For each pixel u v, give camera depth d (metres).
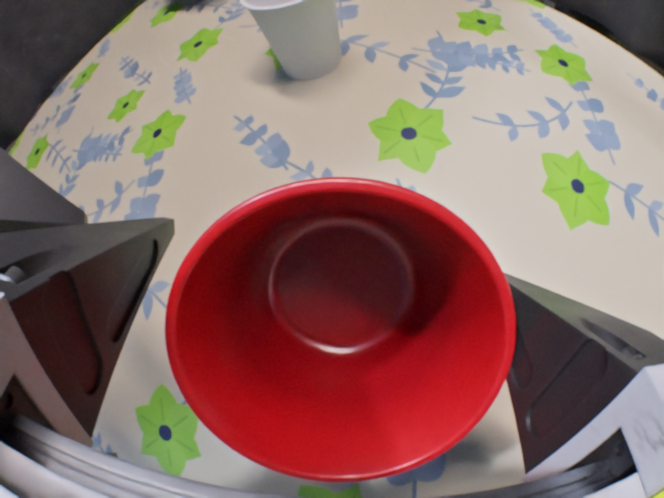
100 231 0.067
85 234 0.063
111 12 0.456
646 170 0.208
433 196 0.239
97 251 0.055
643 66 0.242
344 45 0.310
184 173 0.291
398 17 0.314
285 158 0.273
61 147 0.364
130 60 0.395
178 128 0.314
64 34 0.400
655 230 0.192
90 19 0.428
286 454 0.092
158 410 0.222
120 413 0.226
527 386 0.068
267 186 0.268
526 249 0.213
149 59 0.381
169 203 0.283
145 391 0.229
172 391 0.226
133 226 0.077
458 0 0.312
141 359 0.239
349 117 0.276
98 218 0.298
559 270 0.203
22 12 0.307
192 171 0.289
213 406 0.088
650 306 0.176
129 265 0.068
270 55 0.325
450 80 0.272
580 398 0.051
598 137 0.227
